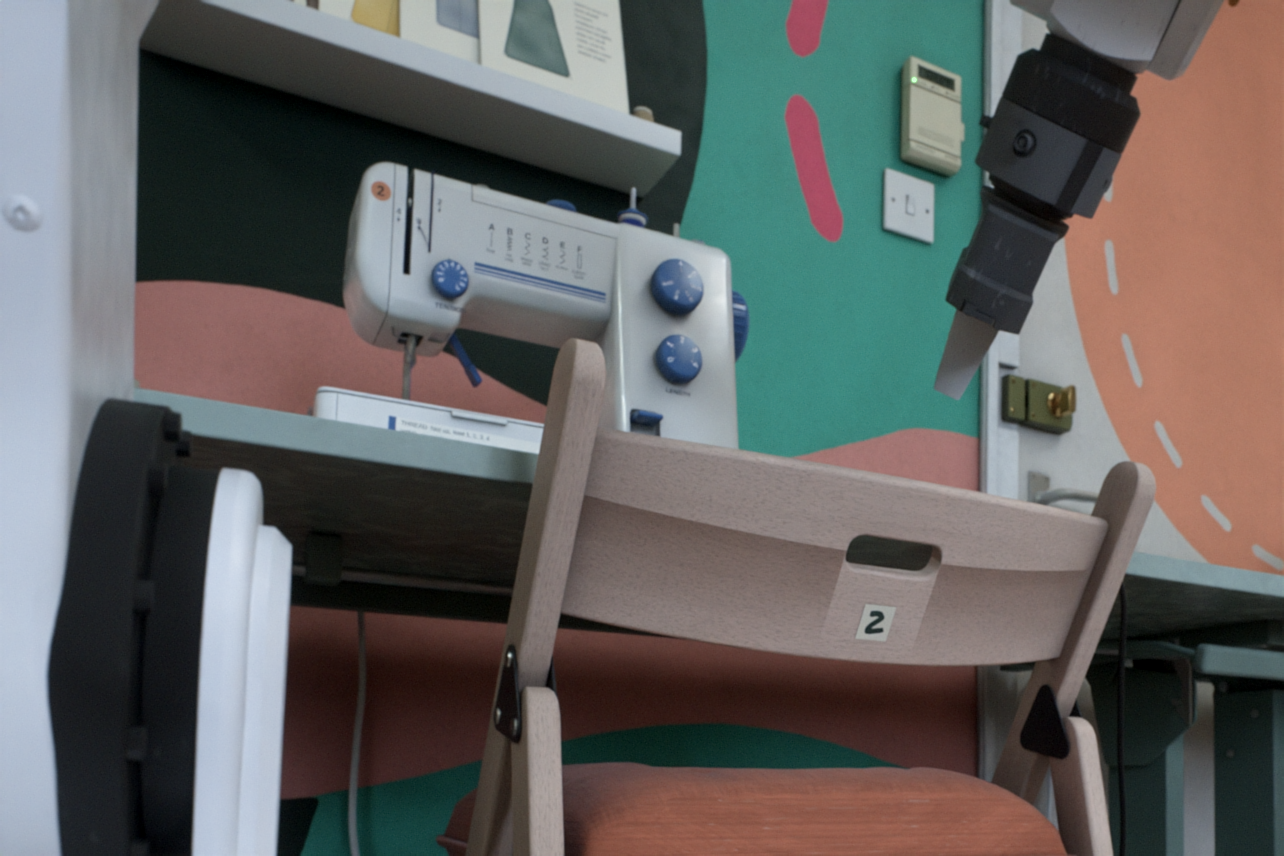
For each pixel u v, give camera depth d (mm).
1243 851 1504
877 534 709
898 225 1632
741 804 722
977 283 737
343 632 1223
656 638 1413
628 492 651
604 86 1329
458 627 1287
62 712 262
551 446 626
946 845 796
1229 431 2007
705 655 1447
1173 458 1928
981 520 744
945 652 784
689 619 692
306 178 1227
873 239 1618
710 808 707
